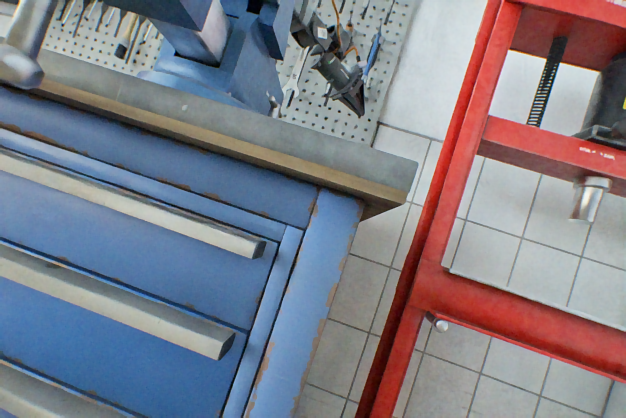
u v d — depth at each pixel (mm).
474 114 564
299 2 594
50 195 300
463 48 951
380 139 953
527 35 629
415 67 961
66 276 275
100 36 1040
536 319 522
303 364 262
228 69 275
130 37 1001
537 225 894
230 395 271
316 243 268
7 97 311
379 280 924
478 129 561
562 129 909
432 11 968
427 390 890
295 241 275
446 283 539
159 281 284
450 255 910
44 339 290
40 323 291
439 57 956
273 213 279
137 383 279
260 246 257
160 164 292
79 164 300
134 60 1025
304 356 263
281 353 265
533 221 896
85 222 294
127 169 296
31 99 308
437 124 942
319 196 272
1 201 304
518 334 523
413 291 543
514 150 572
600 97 588
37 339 290
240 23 277
